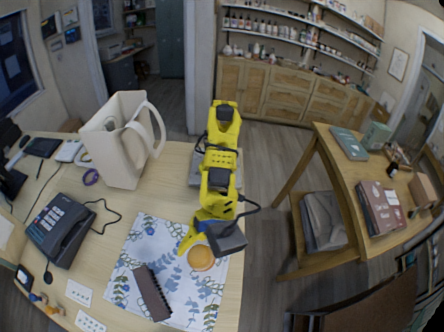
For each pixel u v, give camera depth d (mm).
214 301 270
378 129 478
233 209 260
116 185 475
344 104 1607
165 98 2570
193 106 1622
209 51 1230
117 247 353
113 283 282
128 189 480
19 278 186
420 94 1005
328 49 1324
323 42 1421
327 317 319
